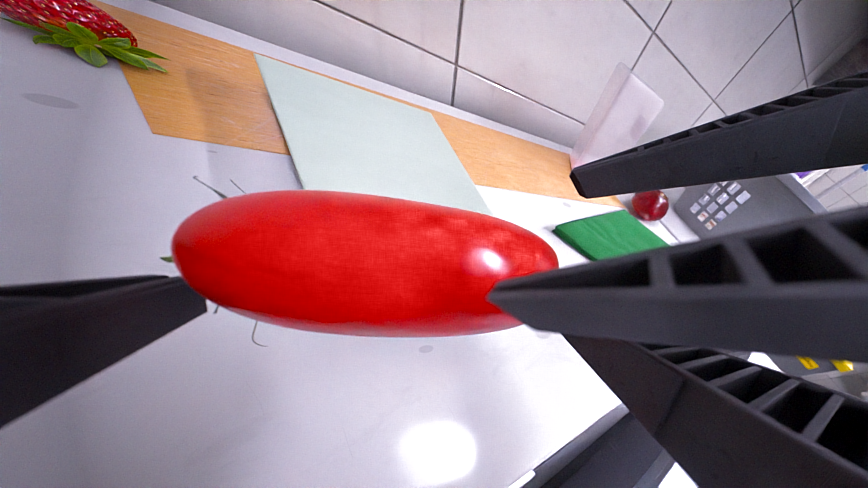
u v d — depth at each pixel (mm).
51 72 138
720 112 637
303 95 173
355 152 170
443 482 130
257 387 114
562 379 200
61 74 140
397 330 60
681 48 441
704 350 71
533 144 414
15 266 99
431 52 308
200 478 95
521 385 180
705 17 411
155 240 123
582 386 206
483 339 184
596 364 71
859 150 75
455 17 290
